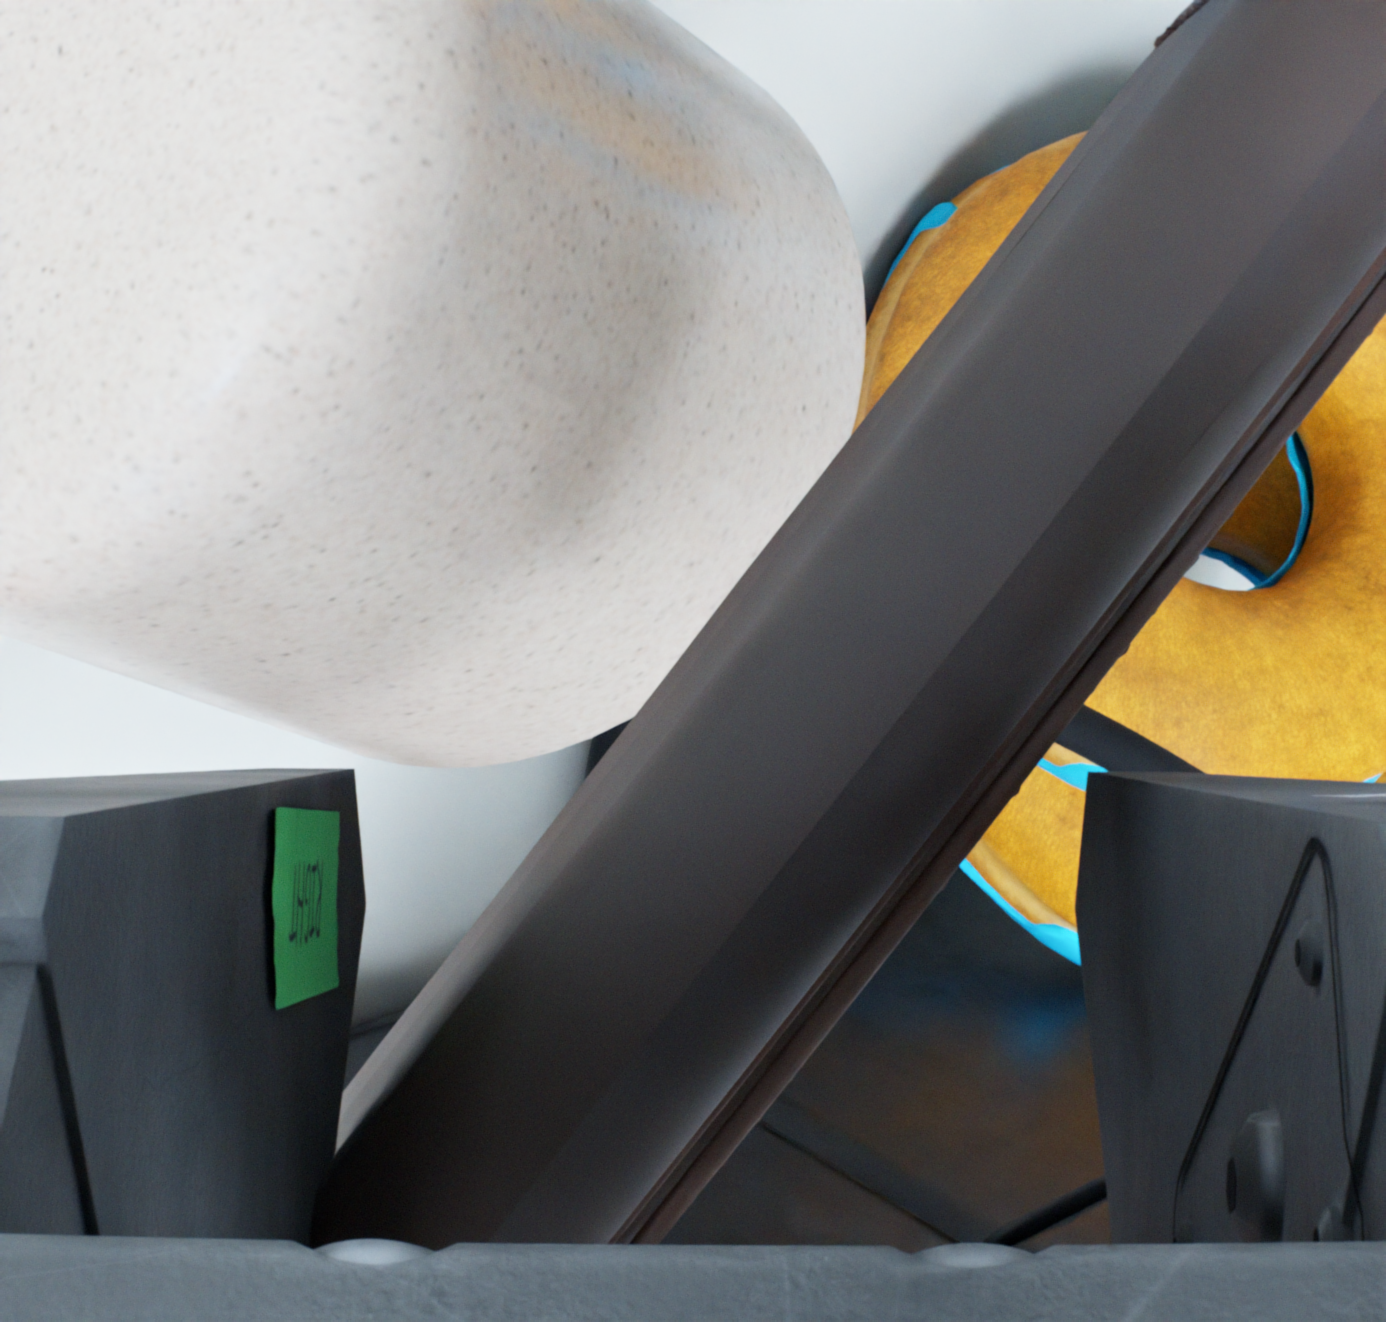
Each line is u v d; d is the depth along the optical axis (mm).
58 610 272
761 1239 406
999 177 452
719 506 305
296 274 256
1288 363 174
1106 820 189
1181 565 192
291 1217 169
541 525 288
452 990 199
